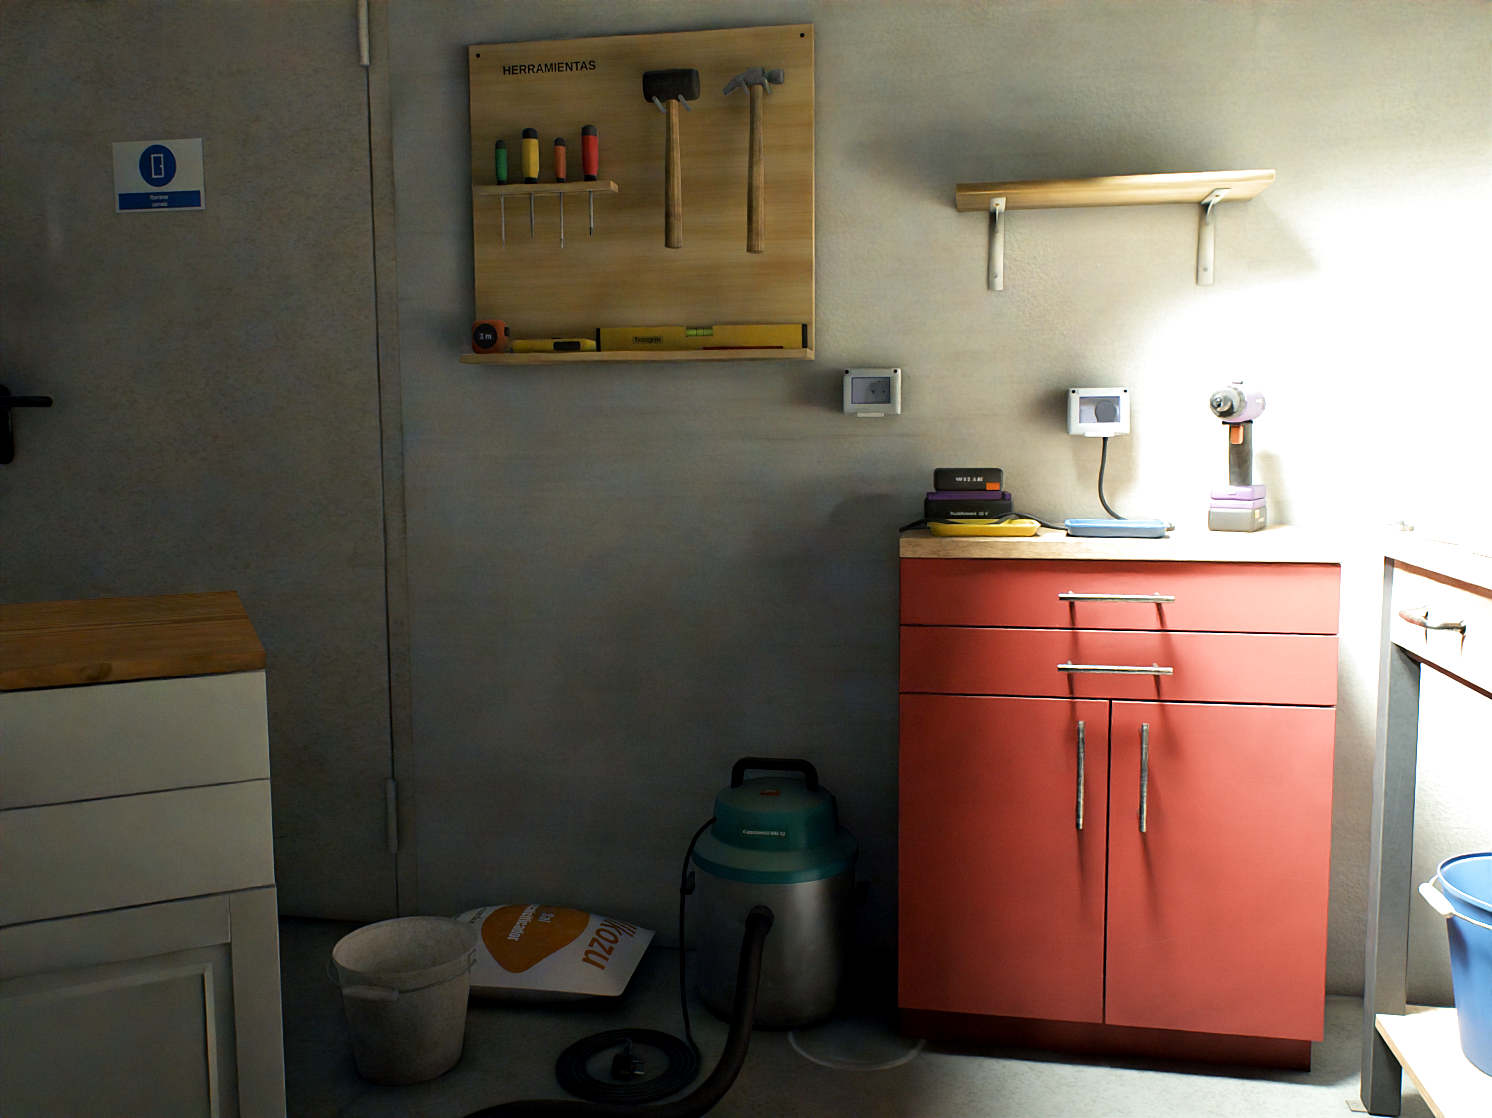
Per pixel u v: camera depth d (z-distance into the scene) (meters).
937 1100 1.908
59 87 2.530
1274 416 2.171
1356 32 2.088
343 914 2.601
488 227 2.374
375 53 2.404
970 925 2.001
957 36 2.203
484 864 2.530
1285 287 2.147
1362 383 2.140
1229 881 1.920
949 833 1.992
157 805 1.371
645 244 2.322
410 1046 1.947
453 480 2.459
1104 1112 1.872
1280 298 2.150
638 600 2.414
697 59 2.271
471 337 2.422
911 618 1.968
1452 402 2.118
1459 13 2.057
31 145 2.554
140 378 2.562
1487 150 2.070
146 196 2.517
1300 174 2.125
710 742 2.417
